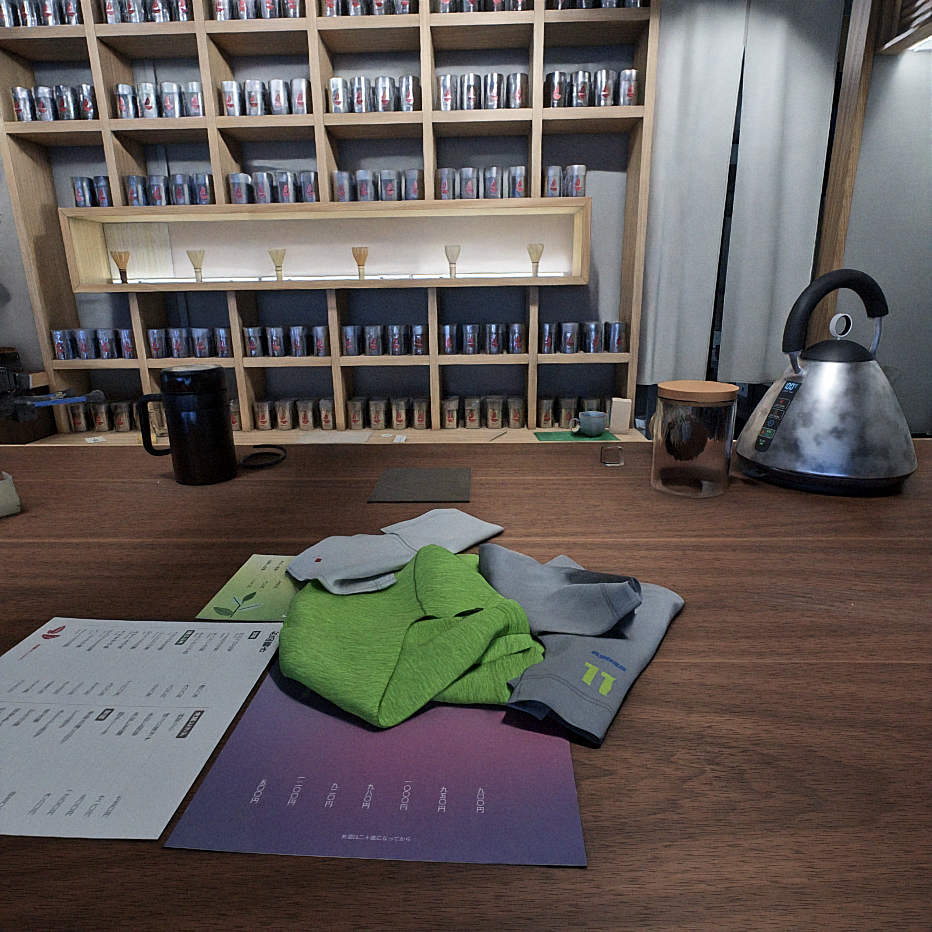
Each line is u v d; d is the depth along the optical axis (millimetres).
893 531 686
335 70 2125
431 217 2193
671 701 411
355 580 570
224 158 2061
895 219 2104
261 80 2140
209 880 291
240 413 2288
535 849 303
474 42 2032
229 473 907
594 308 2318
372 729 389
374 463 986
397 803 333
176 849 308
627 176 2171
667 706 407
